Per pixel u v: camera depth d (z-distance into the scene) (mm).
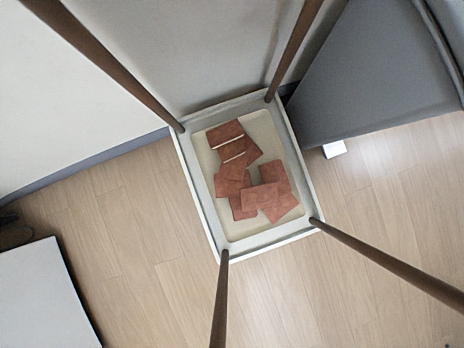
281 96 701
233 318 676
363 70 269
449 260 683
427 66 174
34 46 177
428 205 690
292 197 469
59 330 504
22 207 685
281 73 350
